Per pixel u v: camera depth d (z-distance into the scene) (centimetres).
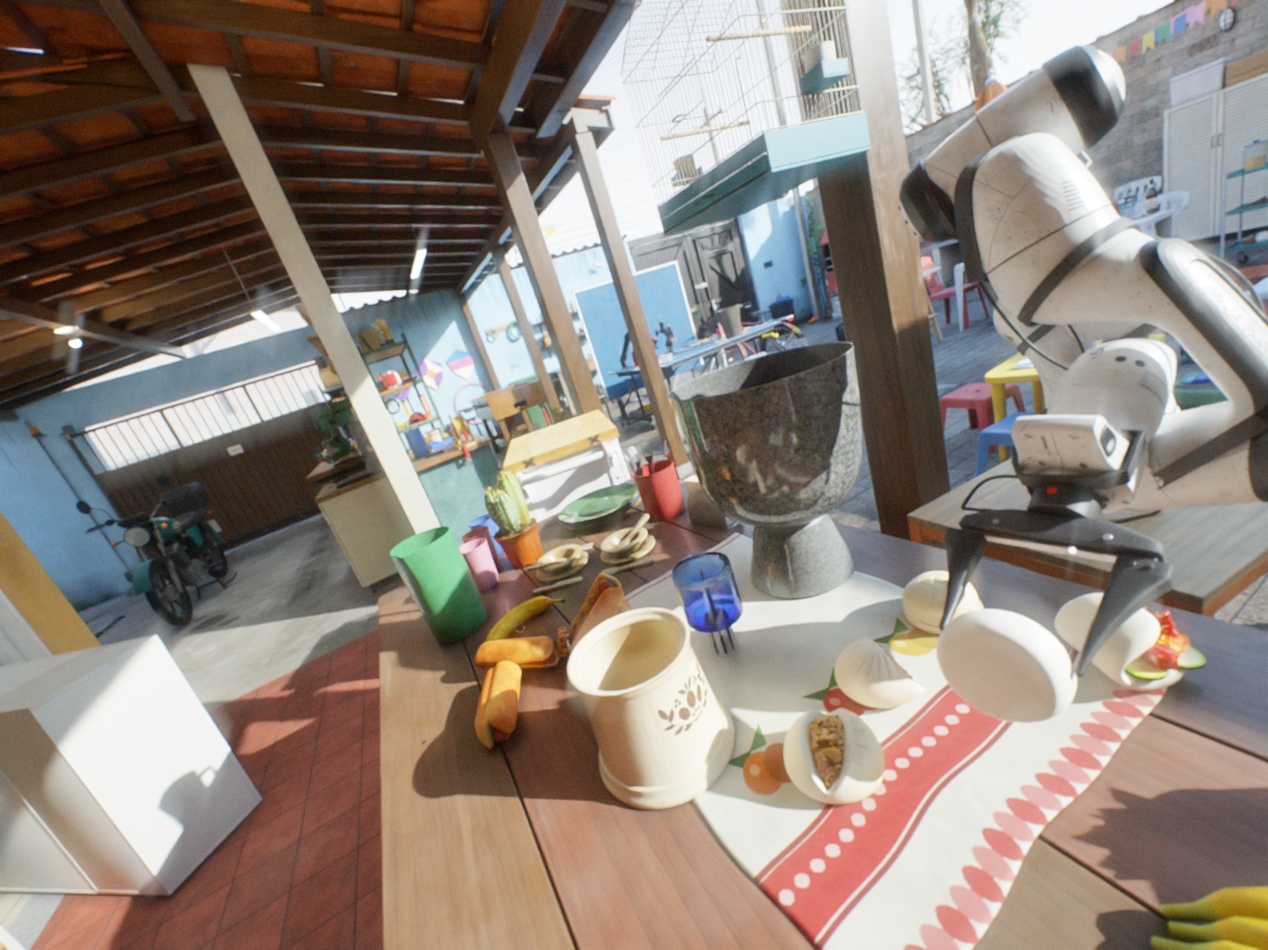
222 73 244.7
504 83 236.3
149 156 277.4
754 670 69.7
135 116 258.4
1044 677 39.8
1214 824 38.8
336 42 219.8
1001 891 39.0
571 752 66.4
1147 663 49.6
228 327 680.5
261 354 706.8
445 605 101.3
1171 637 50.2
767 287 1083.2
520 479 179.3
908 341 121.5
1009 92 54.9
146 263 400.3
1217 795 40.4
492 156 278.6
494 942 47.3
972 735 51.4
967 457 277.9
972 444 291.1
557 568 114.6
